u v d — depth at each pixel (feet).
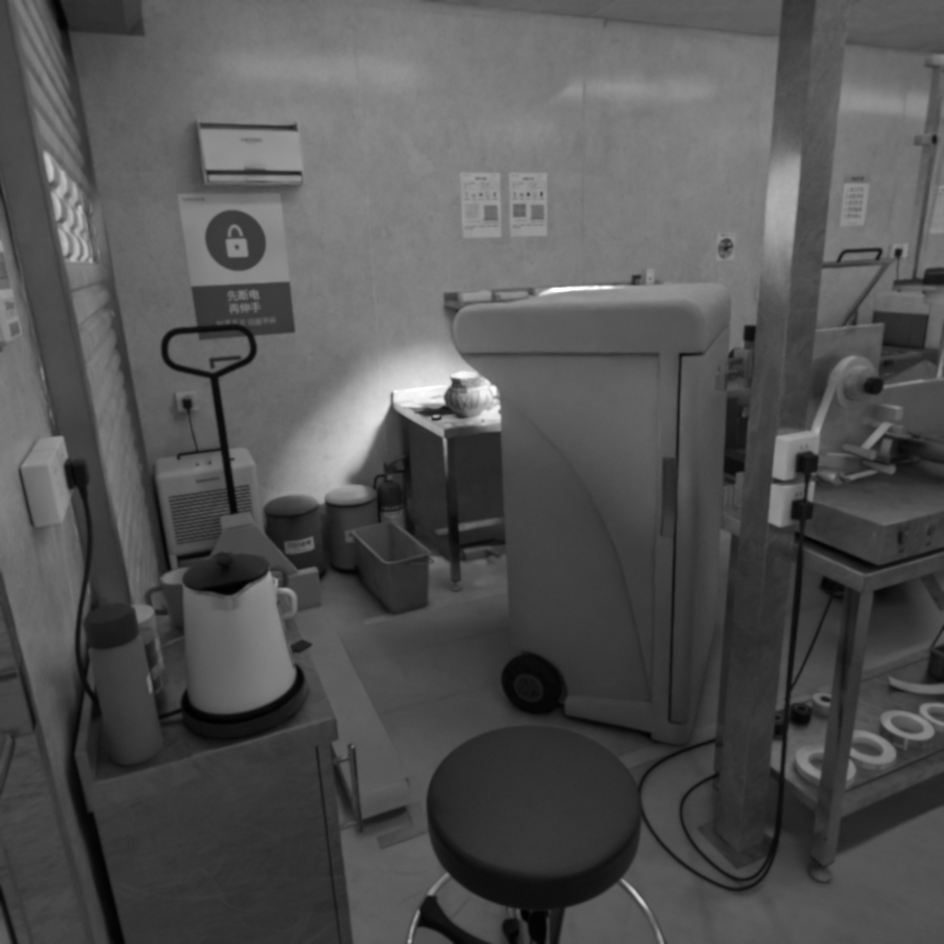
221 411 9.172
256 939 3.587
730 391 11.450
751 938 5.049
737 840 5.706
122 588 4.376
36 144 3.639
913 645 8.588
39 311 3.831
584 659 7.254
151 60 9.189
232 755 3.235
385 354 11.430
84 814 3.225
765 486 4.854
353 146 10.426
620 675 7.139
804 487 4.769
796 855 5.717
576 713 7.349
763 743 5.490
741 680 5.374
